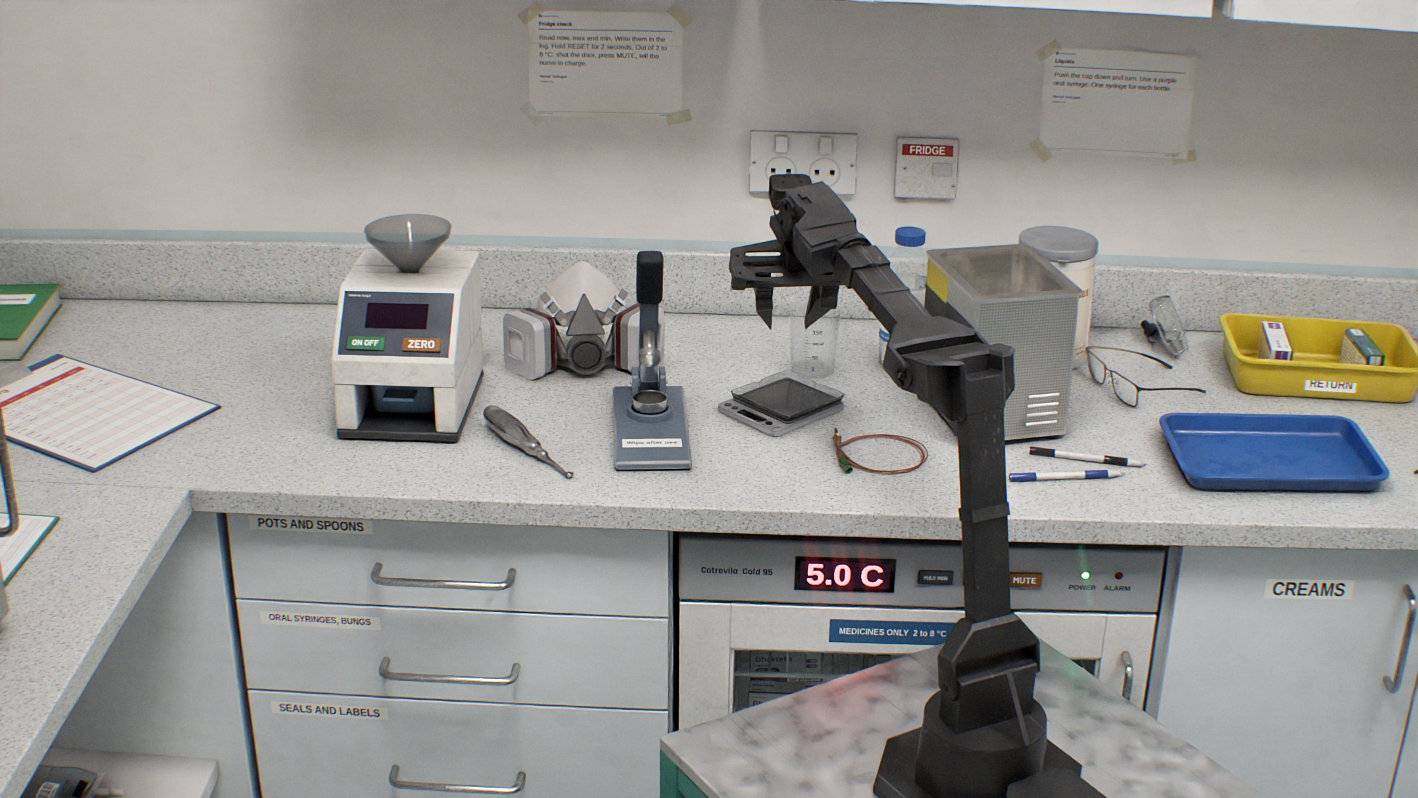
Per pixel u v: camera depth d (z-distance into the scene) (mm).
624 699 2222
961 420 1727
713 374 2420
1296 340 2504
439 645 2202
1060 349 2201
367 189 2583
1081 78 2473
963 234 2575
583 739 2249
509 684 2221
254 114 2542
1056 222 2562
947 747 1778
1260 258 2570
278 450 2192
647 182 2563
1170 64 2459
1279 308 2570
